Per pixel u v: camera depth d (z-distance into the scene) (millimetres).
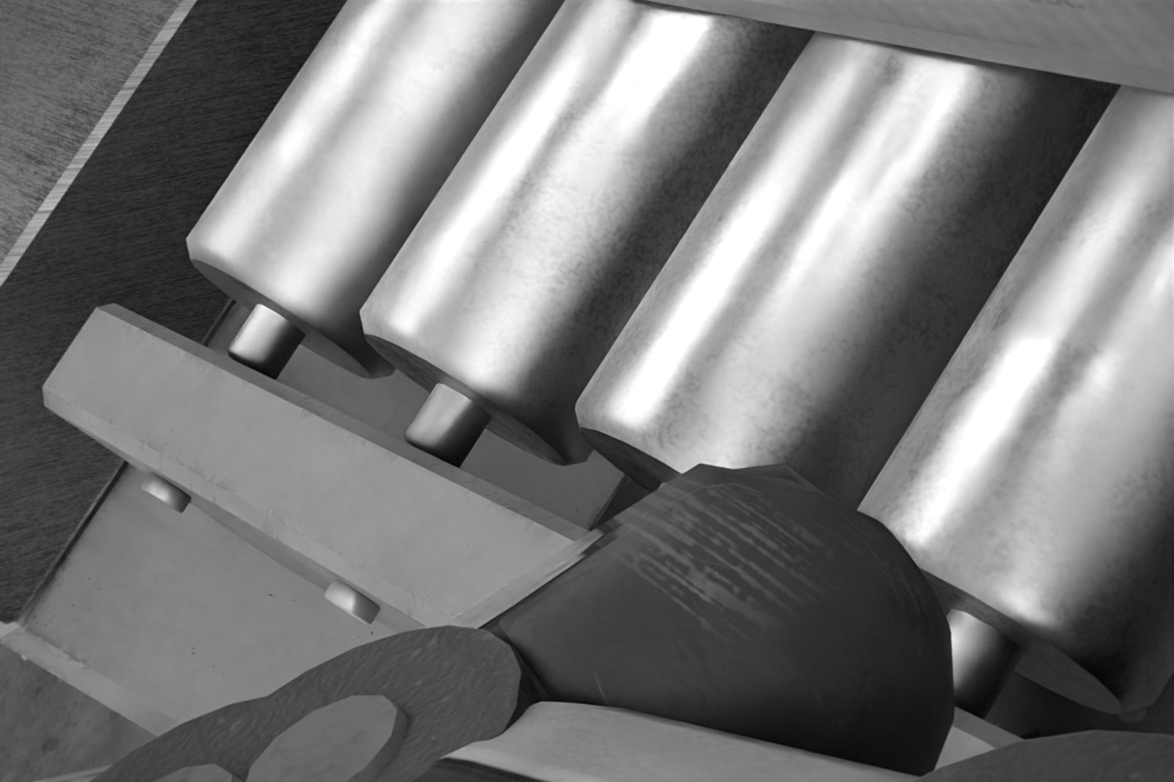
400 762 98
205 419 523
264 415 510
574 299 481
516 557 440
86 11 648
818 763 86
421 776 95
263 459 503
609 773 90
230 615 673
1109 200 384
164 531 657
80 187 613
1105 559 368
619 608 101
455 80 541
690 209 489
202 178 630
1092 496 368
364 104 540
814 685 100
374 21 546
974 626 385
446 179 542
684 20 488
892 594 102
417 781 95
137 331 557
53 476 626
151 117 619
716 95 488
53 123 628
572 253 481
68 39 647
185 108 623
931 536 372
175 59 619
